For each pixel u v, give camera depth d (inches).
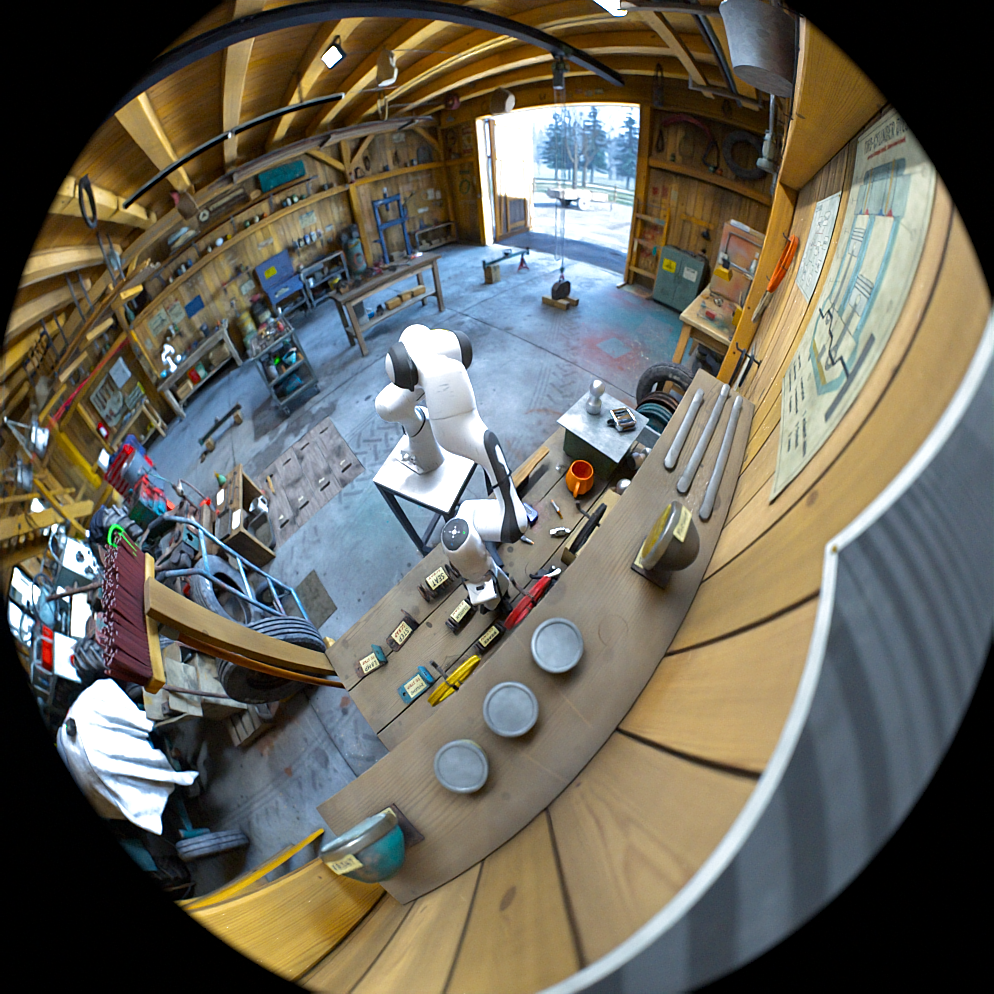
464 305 157.03
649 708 11.54
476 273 191.18
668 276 137.38
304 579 69.91
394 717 26.46
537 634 15.33
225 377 154.25
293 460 96.83
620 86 75.06
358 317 127.62
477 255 222.50
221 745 36.21
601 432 40.16
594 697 14.14
